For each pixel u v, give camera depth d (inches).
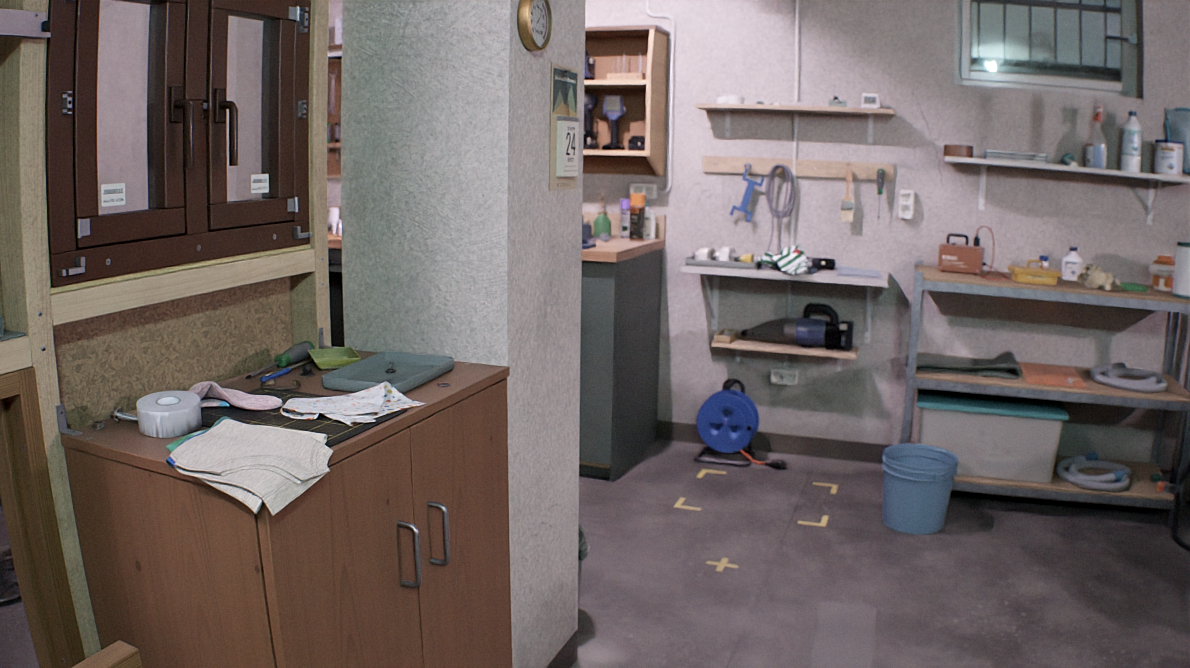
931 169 135.79
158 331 56.45
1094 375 122.07
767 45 141.11
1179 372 126.62
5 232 42.89
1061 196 129.20
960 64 135.10
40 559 44.99
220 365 62.71
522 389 70.16
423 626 55.51
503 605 67.09
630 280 137.94
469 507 60.66
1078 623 90.59
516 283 67.54
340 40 162.61
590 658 87.54
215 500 41.51
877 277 132.72
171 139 52.56
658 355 156.08
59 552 45.59
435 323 68.74
